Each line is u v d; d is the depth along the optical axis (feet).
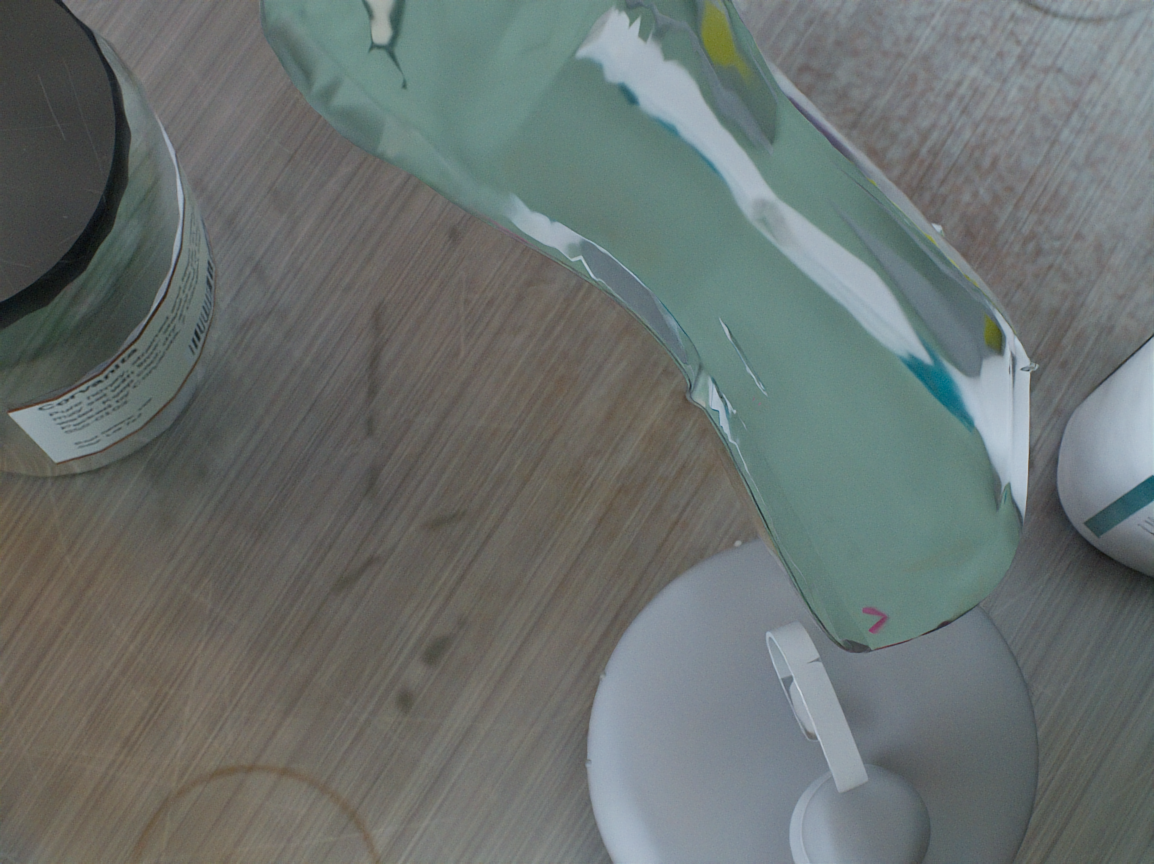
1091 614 2.063
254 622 2.039
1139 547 1.971
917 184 2.137
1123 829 2.026
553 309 2.102
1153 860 2.021
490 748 2.024
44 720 2.015
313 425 2.075
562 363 2.093
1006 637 2.057
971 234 2.129
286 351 2.087
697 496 2.073
